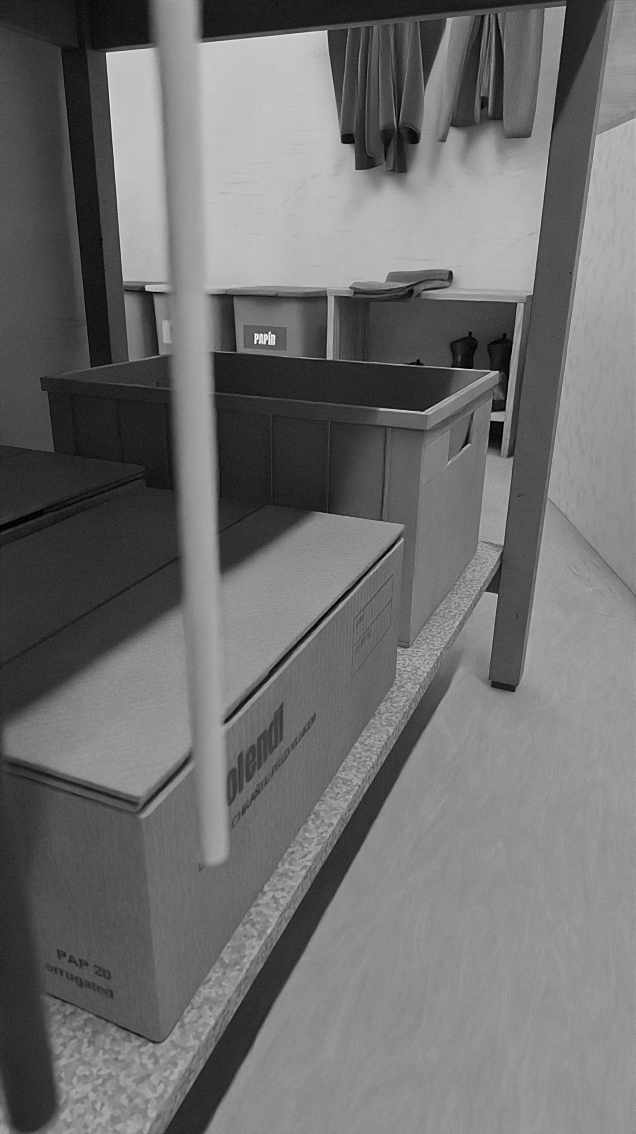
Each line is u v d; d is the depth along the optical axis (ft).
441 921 2.153
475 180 7.463
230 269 8.814
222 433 2.342
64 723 1.125
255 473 2.342
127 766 1.034
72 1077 1.108
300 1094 1.703
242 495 2.389
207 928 1.234
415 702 2.118
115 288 3.480
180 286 0.310
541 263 2.671
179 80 0.283
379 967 2.011
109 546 1.804
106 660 1.301
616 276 4.632
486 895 2.244
